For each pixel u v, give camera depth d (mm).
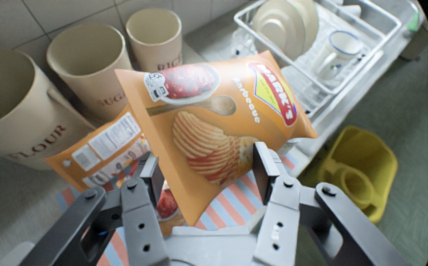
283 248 60
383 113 1679
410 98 1780
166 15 449
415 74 1928
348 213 77
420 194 1381
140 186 93
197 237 71
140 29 459
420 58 1980
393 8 868
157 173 113
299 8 441
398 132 1603
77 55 402
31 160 341
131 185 92
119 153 361
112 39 398
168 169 117
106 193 96
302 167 439
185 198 115
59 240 69
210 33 615
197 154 119
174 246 68
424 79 1909
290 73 572
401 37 679
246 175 420
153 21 463
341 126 1590
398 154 1512
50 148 343
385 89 1806
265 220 69
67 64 385
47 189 381
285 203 82
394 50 644
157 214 298
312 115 512
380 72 590
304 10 438
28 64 325
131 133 370
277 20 435
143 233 66
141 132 390
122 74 126
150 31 481
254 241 69
